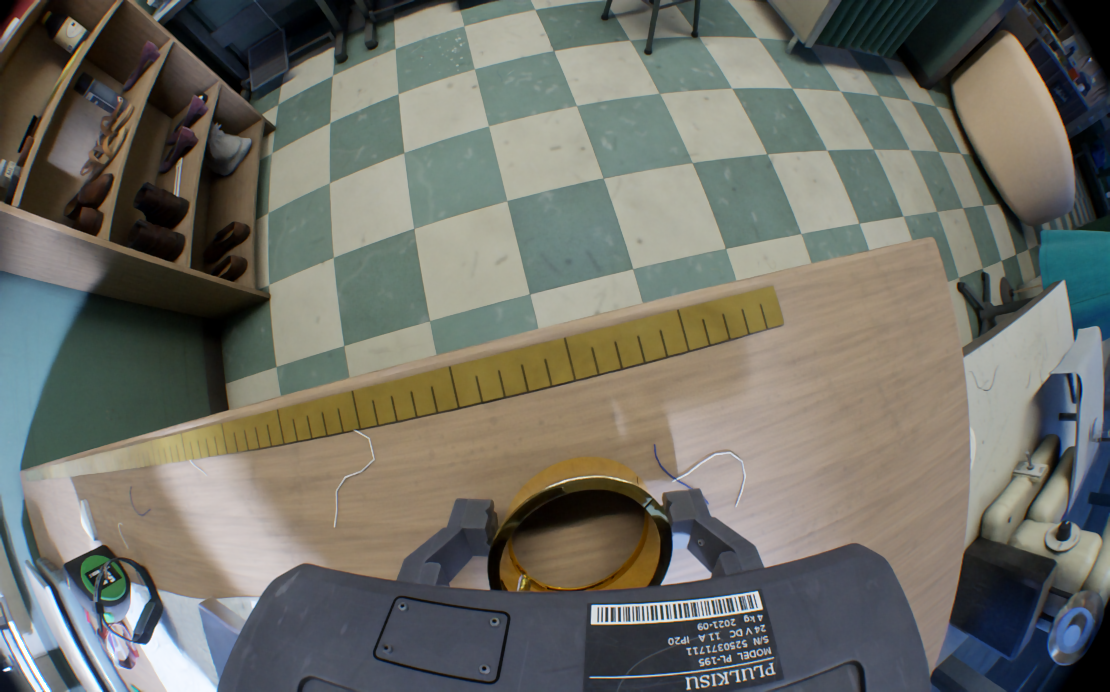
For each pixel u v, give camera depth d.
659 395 0.154
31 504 0.208
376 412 0.161
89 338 0.557
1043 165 0.480
